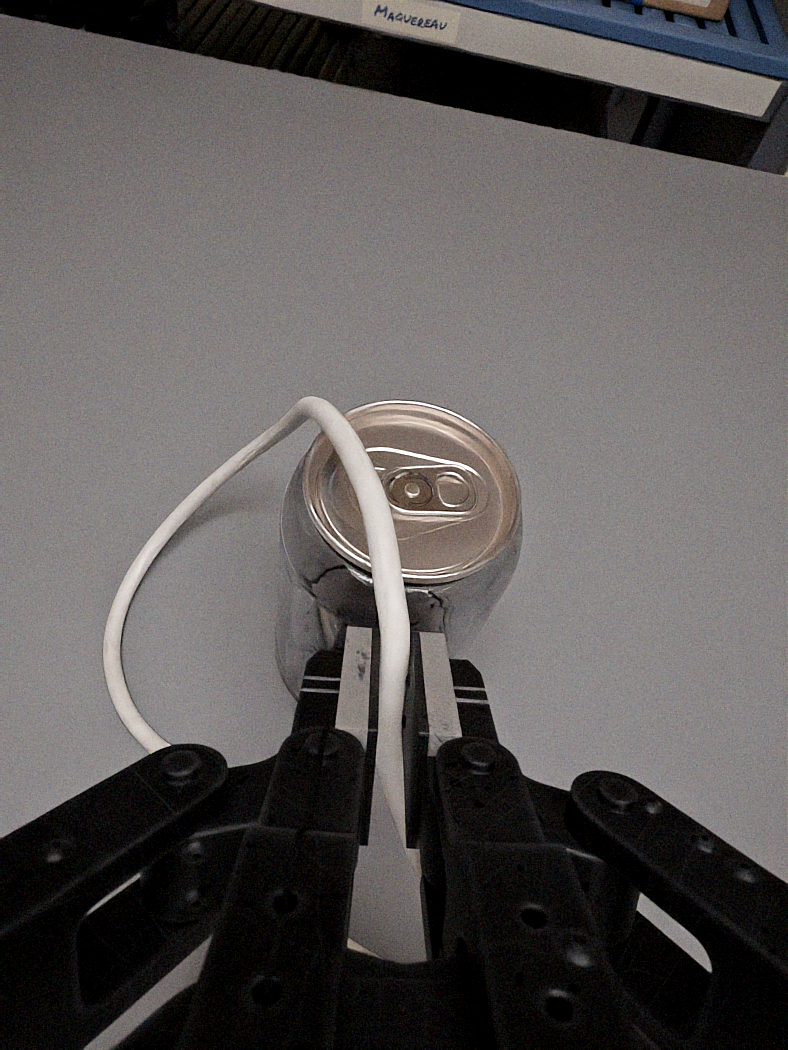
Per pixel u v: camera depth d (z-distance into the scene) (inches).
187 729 9.53
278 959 2.39
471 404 13.78
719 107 24.24
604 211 18.49
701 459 13.82
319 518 6.15
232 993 2.26
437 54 36.89
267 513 11.68
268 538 11.41
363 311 14.89
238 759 9.40
